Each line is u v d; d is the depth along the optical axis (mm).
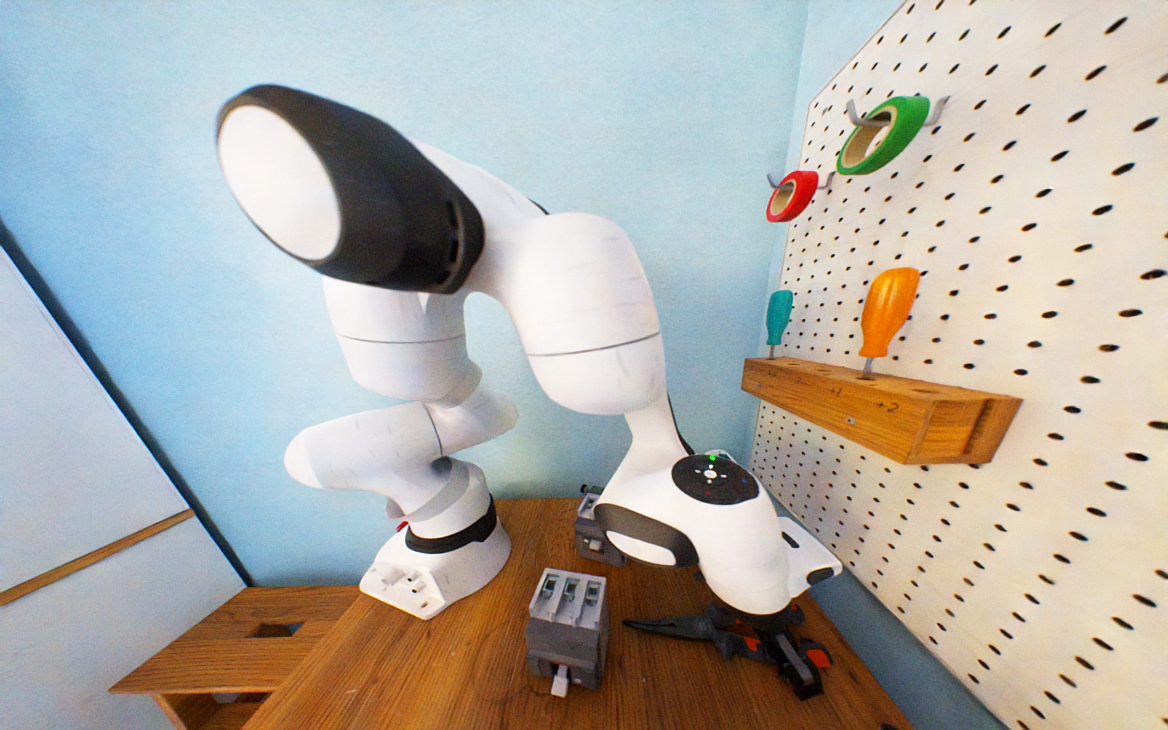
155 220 434
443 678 288
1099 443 148
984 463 193
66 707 462
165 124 393
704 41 363
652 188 420
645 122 393
